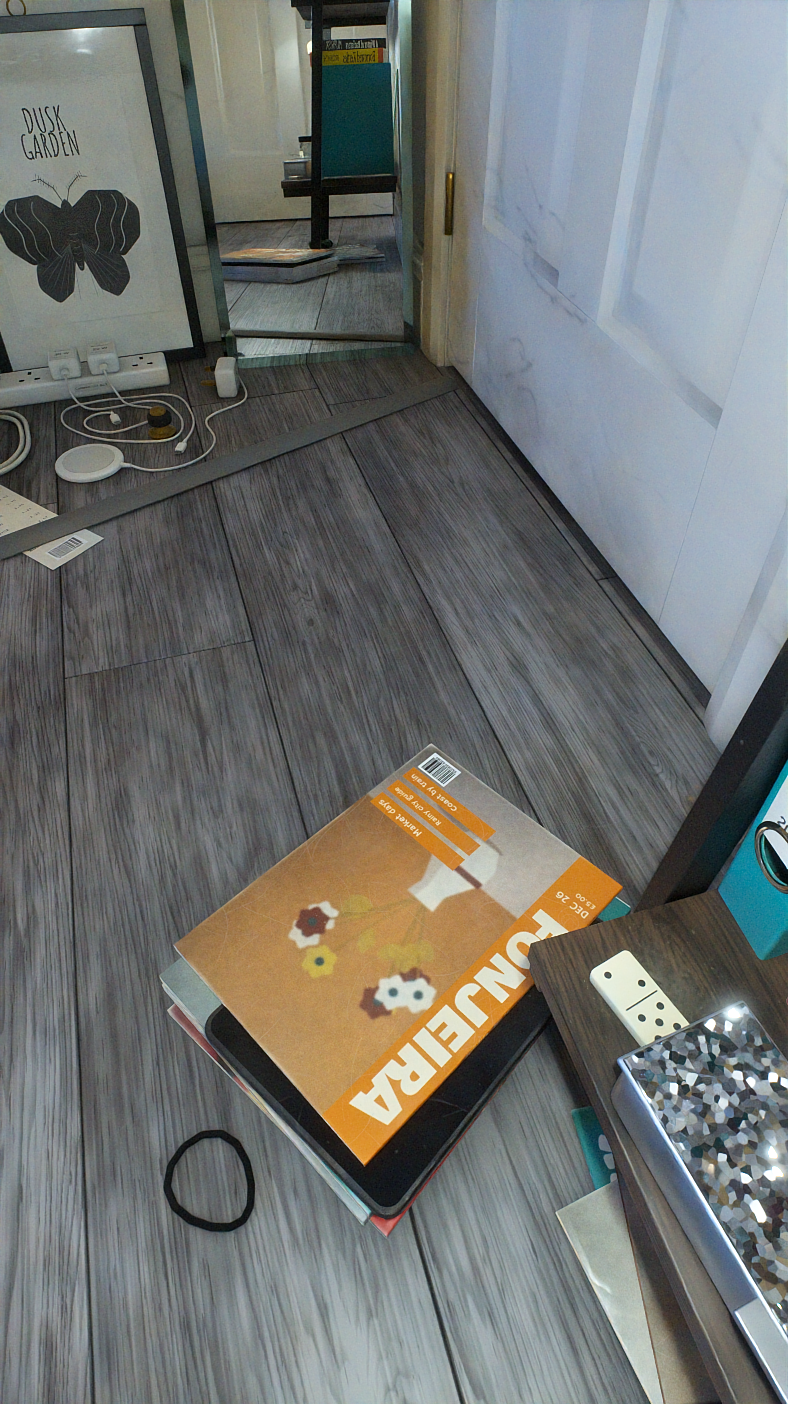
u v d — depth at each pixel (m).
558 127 0.832
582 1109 0.540
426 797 0.662
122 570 0.947
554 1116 0.544
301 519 1.013
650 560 0.837
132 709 0.798
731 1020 0.344
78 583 0.931
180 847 0.690
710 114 0.620
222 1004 0.554
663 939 0.414
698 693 0.806
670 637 0.832
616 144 0.738
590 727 0.777
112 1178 0.520
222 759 0.754
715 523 0.720
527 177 0.916
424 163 1.189
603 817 0.707
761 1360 0.269
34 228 1.157
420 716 0.789
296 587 0.923
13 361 1.251
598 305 0.827
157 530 1.000
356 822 0.646
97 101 1.090
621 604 0.899
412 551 0.967
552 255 0.914
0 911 0.650
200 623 0.883
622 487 0.859
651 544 0.829
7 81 1.050
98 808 0.718
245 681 0.823
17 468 1.100
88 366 1.240
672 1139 0.313
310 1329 0.467
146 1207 0.509
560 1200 0.510
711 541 0.731
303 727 0.780
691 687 0.812
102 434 1.160
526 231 0.959
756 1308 0.278
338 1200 0.511
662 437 0.770
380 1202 0.473
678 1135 0.314
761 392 0.629
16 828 0.704
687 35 0.624
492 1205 0.509
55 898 0.657
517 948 0.573
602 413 0.866
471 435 1.149
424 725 0.781
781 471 0.627
